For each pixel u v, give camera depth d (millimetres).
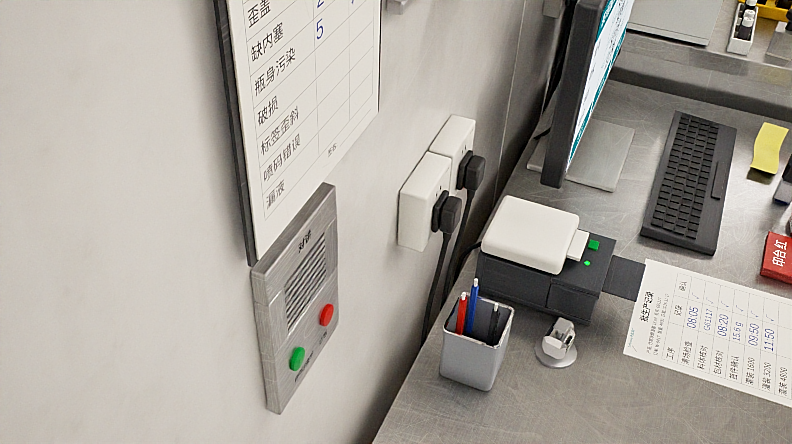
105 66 374
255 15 461
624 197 1363
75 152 372
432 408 1023
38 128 345
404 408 1021
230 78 459
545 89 1739
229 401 625
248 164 507
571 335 1072
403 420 1008
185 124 452
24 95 332
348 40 600
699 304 1177
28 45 326
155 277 470
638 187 1385
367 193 797
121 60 384
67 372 416
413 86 835
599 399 1043
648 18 1572
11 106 327
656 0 1544
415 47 803
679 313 1162
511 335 1120
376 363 1038
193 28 432
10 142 332
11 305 362
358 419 1035
